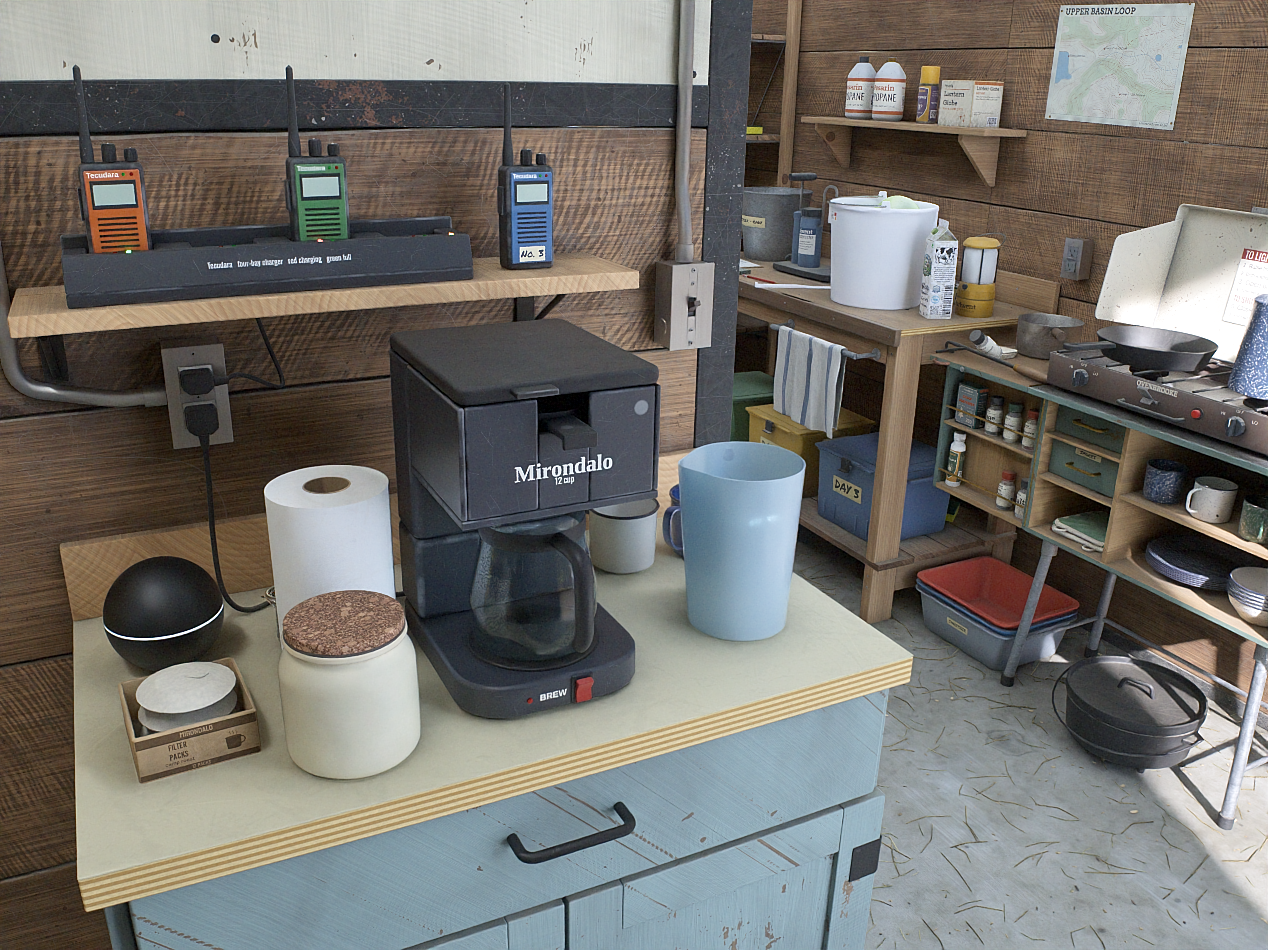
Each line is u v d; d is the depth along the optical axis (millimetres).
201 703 903
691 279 1325
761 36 3808
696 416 1452
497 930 991
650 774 1014
